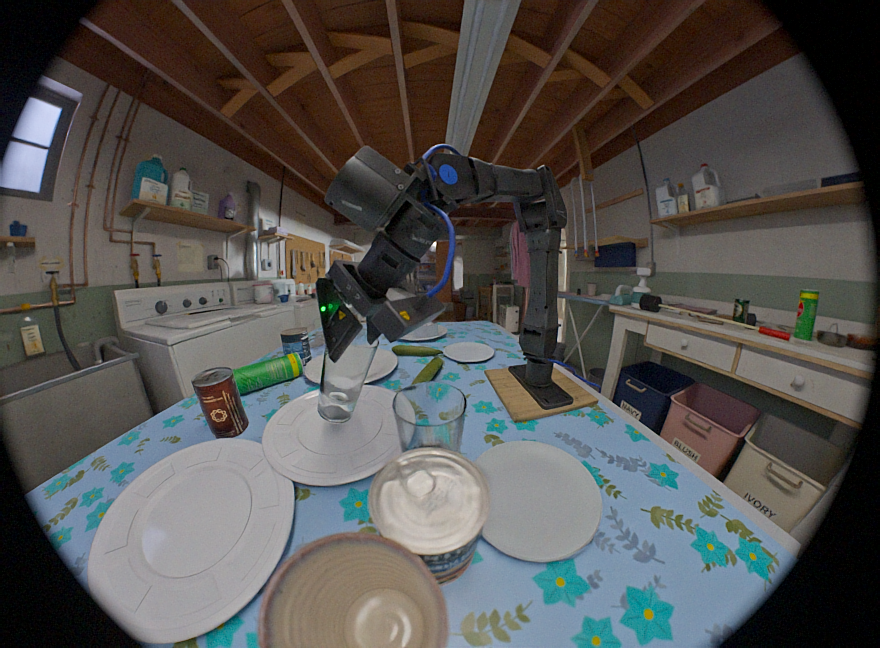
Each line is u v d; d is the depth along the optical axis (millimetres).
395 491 108
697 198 497
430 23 491
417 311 198
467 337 830
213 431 194
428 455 143
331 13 365
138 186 318
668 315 594
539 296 353
